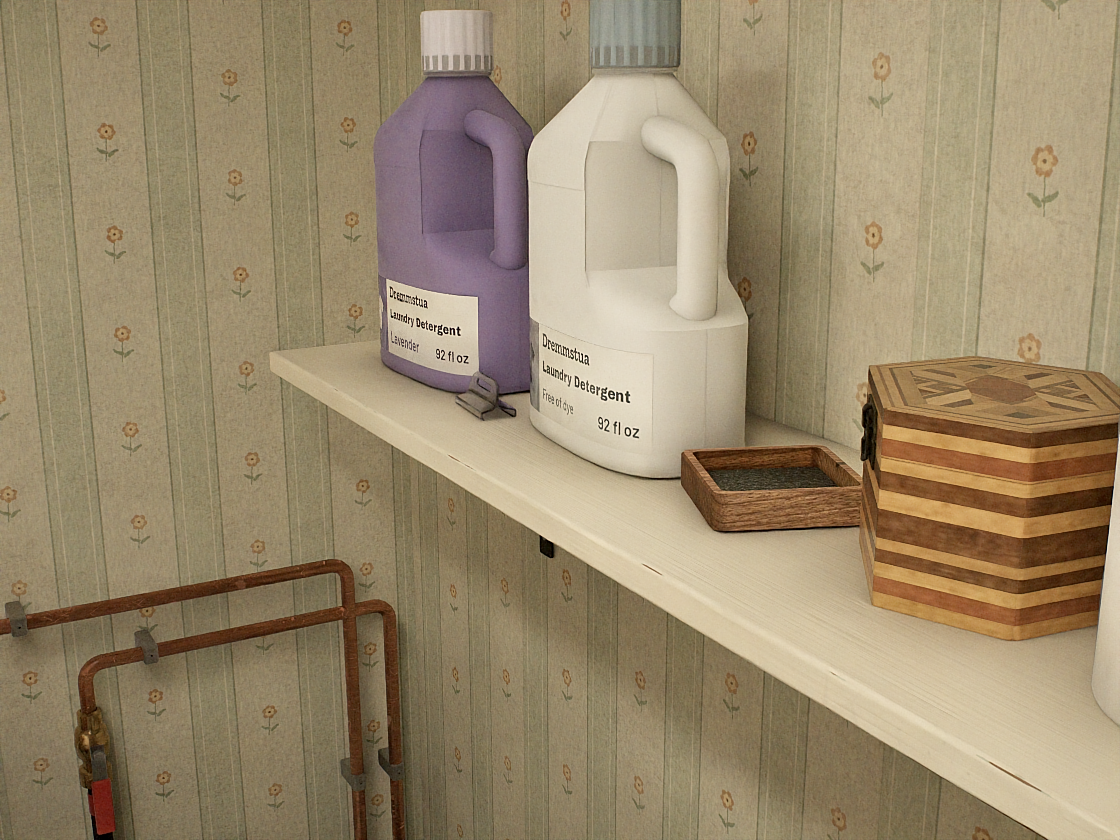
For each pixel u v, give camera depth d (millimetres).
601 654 1191
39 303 1296
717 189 752
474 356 984
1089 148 665
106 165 1300
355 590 1543
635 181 790
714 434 784
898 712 496
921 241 779
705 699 1049
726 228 827
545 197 830
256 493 1455
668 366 763
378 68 1420
